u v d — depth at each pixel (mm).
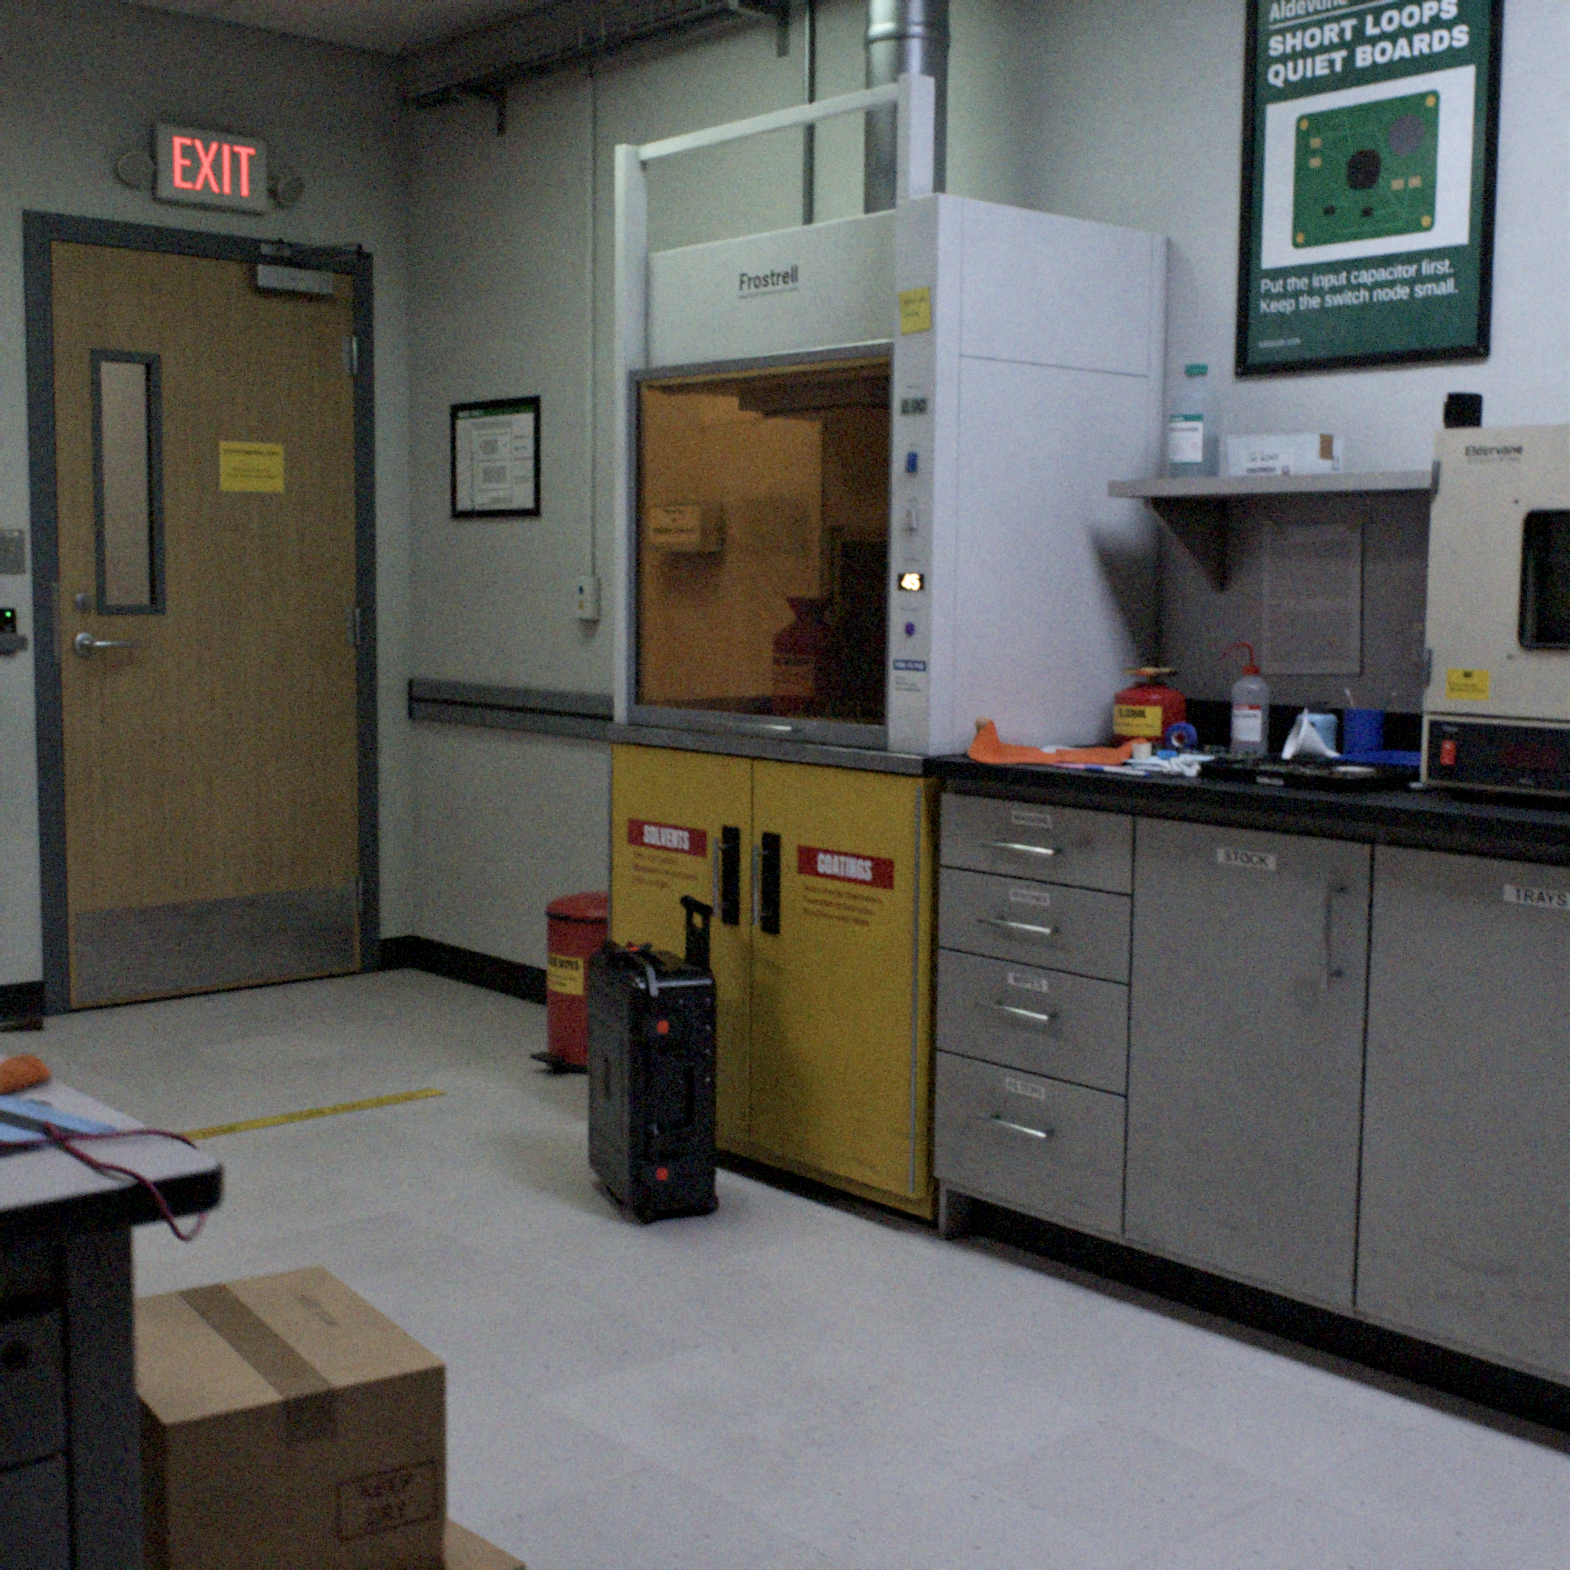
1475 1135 2943
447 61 5941
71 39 5451
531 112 5641
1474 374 3567
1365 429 3737
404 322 6183
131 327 5615
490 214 5822
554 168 5576
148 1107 4687
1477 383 3564
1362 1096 3089
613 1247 3746
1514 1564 2562
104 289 5557
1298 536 3853
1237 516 3961
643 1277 3587
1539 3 3434
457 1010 5764
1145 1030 3389
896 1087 3819
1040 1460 2857
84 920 5670
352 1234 3804
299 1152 4337
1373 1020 3059
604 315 5446
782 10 4823
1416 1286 3031
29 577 5502
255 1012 5710
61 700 5582
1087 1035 3485
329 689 6109
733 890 4140
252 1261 3648
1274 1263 3222
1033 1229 3729
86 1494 1426
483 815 6039
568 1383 3113
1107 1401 3064
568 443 5604
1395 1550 2598
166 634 5758
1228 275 3942
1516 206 3489
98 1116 1544
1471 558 2994
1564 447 2876
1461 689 3019
